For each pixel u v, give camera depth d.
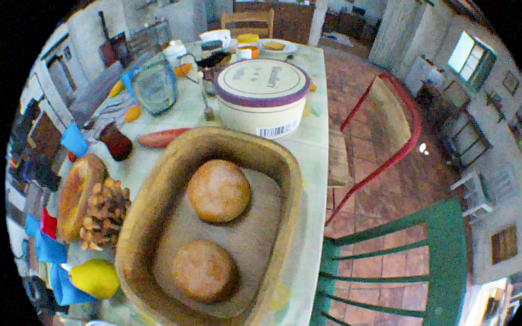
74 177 0.193
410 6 0.978
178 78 0.407
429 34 1.203
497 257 0.472
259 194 0.251
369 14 2.950
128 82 0.277
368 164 1.280
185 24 2.061
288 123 0.277
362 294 0.839
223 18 0.739
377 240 1.003
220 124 0.317
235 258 0.208
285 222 0.167
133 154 0.274
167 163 0.206
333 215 0.850
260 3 1.516
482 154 0.964
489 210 0.739
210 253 0.171
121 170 0.255
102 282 0.122
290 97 0.223
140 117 0.324
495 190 0.693
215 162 0.215
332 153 0.708
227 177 0.204
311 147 0.306
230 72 0.252
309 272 0.212
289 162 0.200
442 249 0.166
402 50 1.965
